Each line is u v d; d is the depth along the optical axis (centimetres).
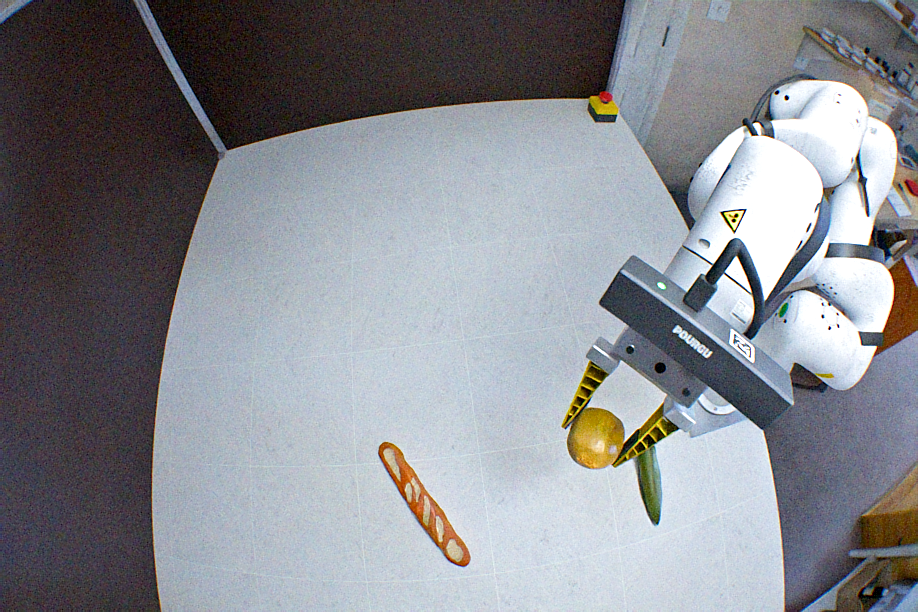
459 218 83.1
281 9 68.5
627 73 105.7
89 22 39.0
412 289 75.5
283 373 68.9
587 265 75.6
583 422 28.1
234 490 58.5
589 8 75.6
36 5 23.0
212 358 71.2
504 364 67.3
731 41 87.3
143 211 68.0
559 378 65.3
